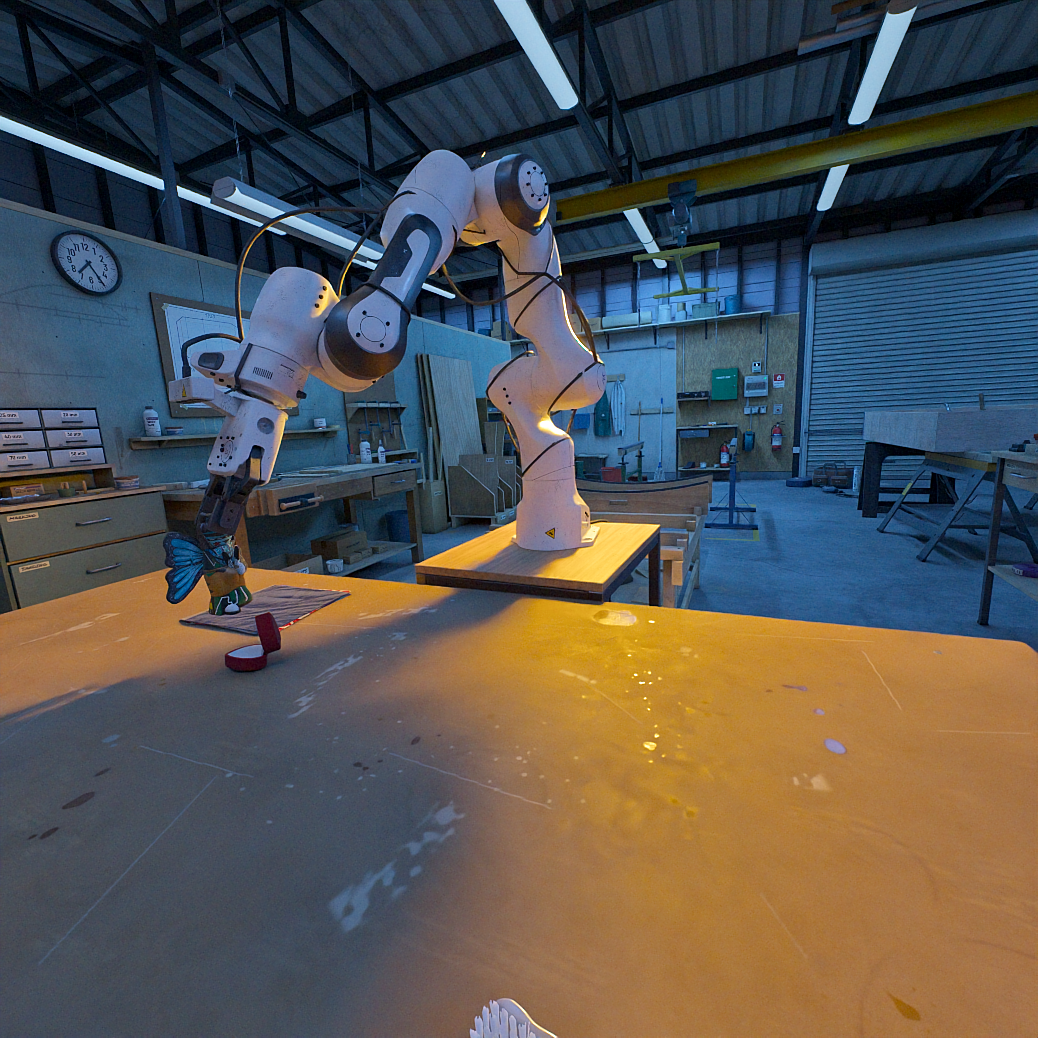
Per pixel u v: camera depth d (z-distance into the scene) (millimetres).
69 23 3751
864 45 3824
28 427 2285
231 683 600
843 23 3138
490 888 319
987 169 5617
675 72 4553
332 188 6224
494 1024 213
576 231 7517
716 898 305
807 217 6873
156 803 409
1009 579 2225
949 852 328
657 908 301
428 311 9727
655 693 532
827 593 2990
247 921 306
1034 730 443
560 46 4238
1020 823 348
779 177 4490
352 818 382
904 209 6650
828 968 264
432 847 353
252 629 750
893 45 3096
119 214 5474
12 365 2368
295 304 662
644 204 4922
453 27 4061
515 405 1018
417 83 4541
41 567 2153
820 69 4472
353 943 289
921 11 3074
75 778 444
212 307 3231
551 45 3015
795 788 390
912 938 277
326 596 880
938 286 6644
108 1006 264
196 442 3152
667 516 2411
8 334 2352
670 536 2055
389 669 615
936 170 5923
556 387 965
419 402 5342
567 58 4358
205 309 3190
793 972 263
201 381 589
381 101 4686
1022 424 3437
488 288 9081
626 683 555
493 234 876
